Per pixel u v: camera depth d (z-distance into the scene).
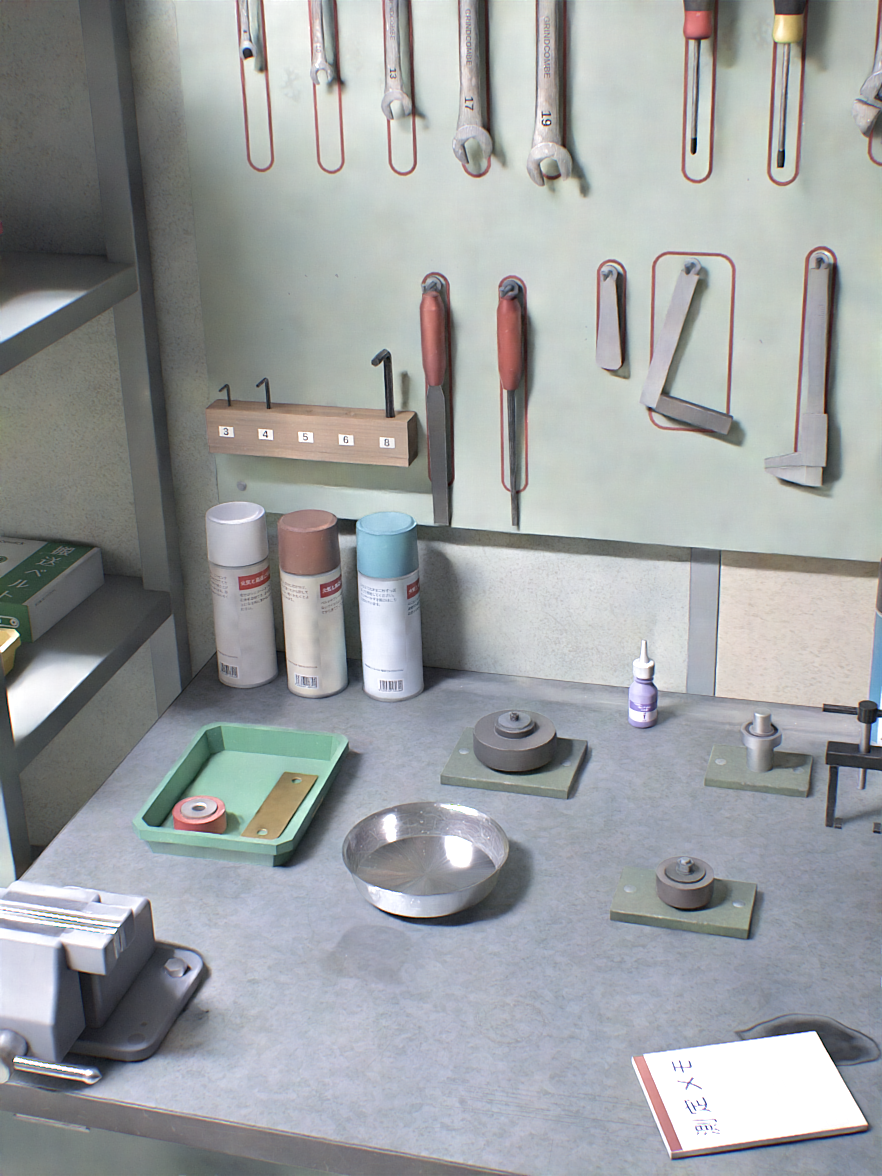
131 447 1.895
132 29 1.740
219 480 1.901
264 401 1.846
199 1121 1.290
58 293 1.701
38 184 1.840
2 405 1.966
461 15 1.605
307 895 1.546
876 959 1.436
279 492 1.887
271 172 1.737
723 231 1.636
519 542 1.856
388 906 1.493
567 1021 1.376
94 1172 1.404
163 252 1.832
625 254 1.671
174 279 1.841
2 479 2.008
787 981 1.414
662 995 1.402
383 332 1.775
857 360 1.651
